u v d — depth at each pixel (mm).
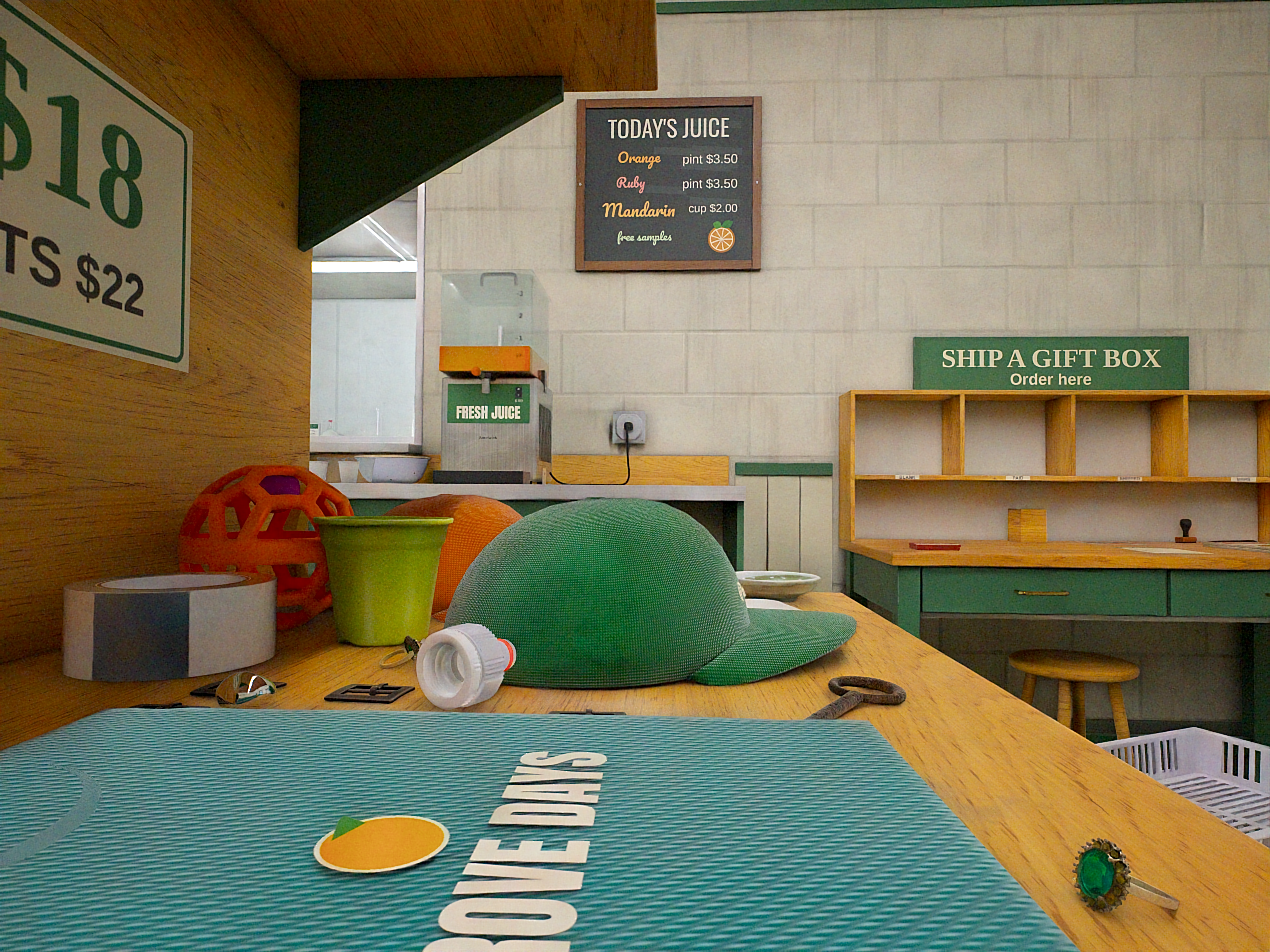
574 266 2613
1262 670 2409
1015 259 2544
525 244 2622
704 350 2586
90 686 424
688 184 2587
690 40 2609
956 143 2560
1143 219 2527
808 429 2565
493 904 160
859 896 167
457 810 211
